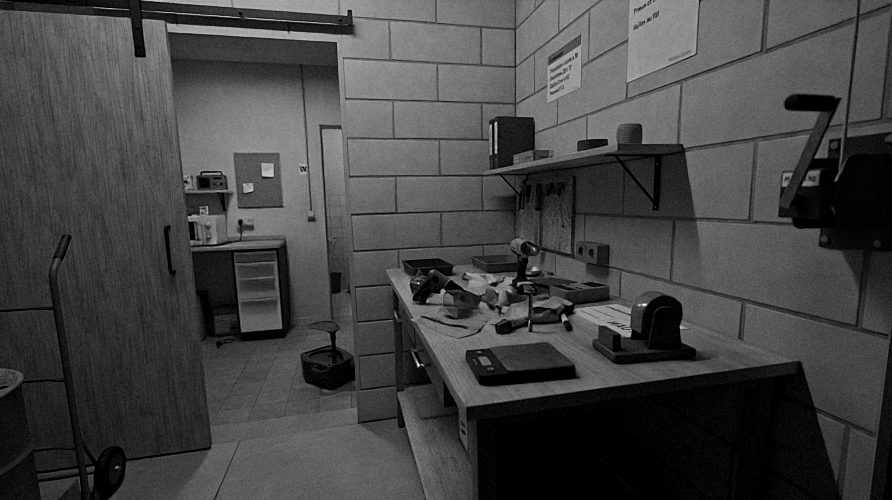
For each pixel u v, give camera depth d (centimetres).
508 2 233.0
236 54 380.0
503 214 248.5
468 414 77.5
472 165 240.3
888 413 79.7
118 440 210.9
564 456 150.1
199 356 214.5
